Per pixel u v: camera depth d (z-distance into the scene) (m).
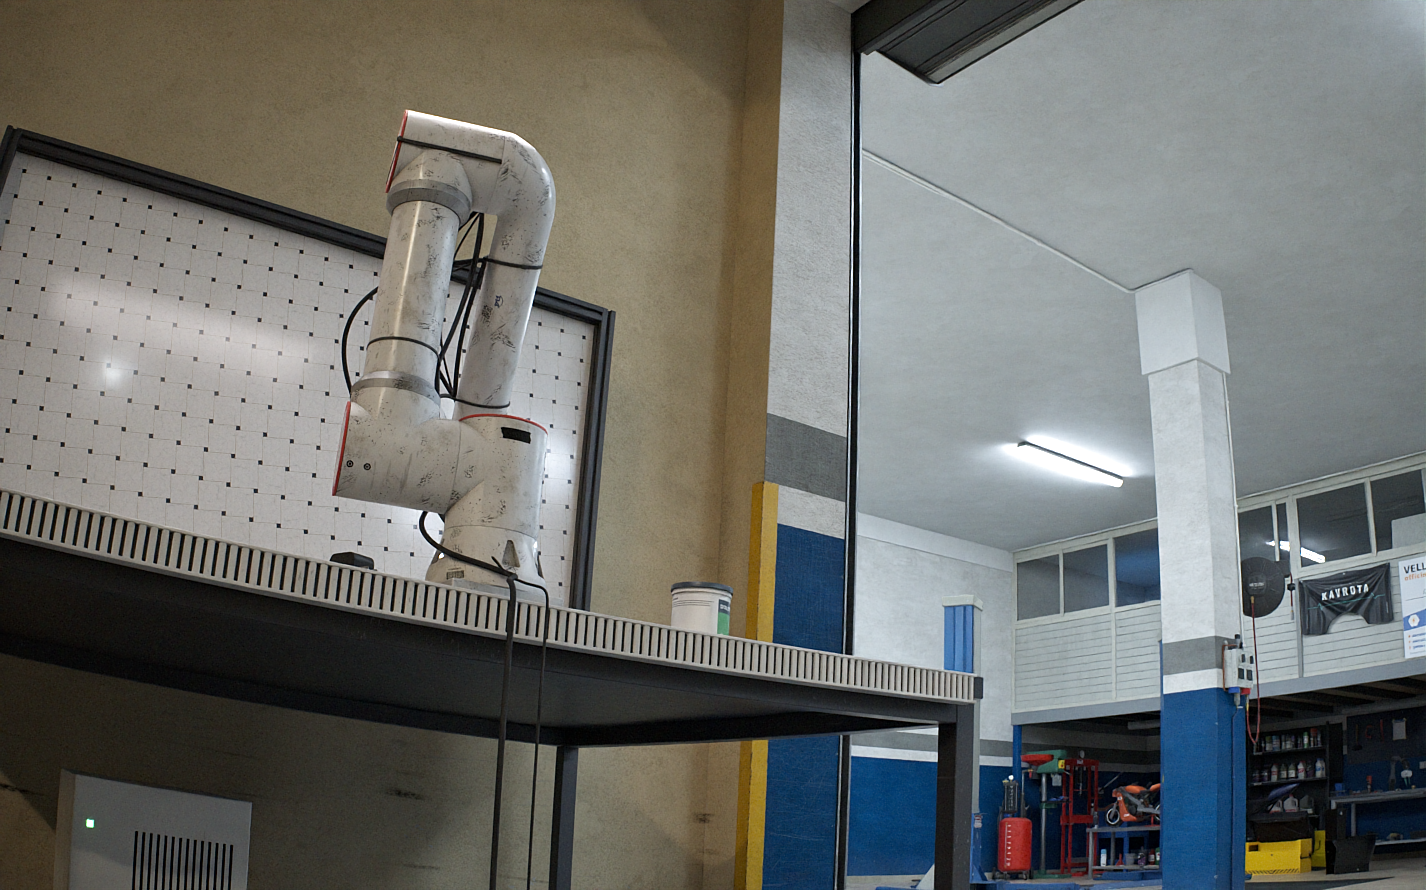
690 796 3.088
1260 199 6.302
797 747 3.095
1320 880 9.135
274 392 2.470
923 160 6.249
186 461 2.310
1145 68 5.273
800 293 3.478
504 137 1.508
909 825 12.535
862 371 9.173
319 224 2.586
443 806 2.656
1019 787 13.224
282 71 2.792
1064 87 5.497
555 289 3.188
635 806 2.978
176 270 2.374
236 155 2.671
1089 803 14.198
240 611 1.126
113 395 2.232
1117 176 6.238
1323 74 5.108
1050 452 10.744
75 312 2.207
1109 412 9.742
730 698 1.492
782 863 2.977
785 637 3.155
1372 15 4.618
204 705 2.357
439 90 3.085
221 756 2.353
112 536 1.024
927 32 4.041
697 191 3.588
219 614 1.115
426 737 2.674
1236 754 6.420
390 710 2.427
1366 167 5.831
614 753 2.978
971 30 4.009
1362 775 12.773
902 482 11.911
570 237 3.256
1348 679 10.426
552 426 2.901
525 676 1.723
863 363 9.019
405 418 1.344
